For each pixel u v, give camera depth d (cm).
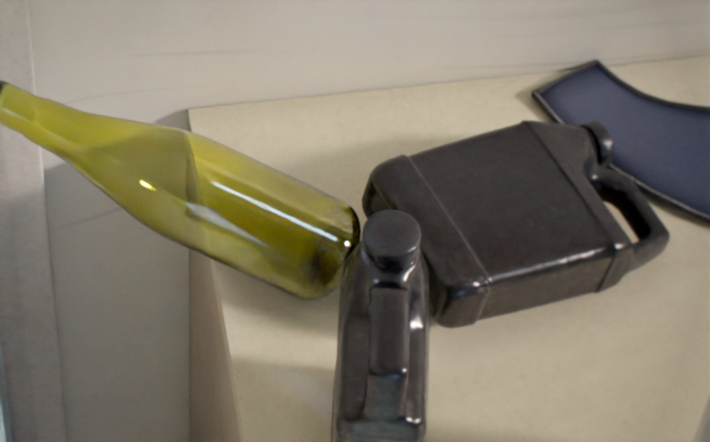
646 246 146.4
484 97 159.0
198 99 157.8
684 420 141.8
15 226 164.8
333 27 153.4
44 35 149.8
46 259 168.9
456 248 141.4
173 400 191.1
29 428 189.1
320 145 156.1
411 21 154.0
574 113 157.5
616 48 159.7
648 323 146.6
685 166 154.2
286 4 150.7
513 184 146.1
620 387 143.4
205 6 149.7
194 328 175.3
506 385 143.4
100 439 194.8
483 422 141.6
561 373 144.0
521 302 143.7
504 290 141.6
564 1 154.6
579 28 157.2
